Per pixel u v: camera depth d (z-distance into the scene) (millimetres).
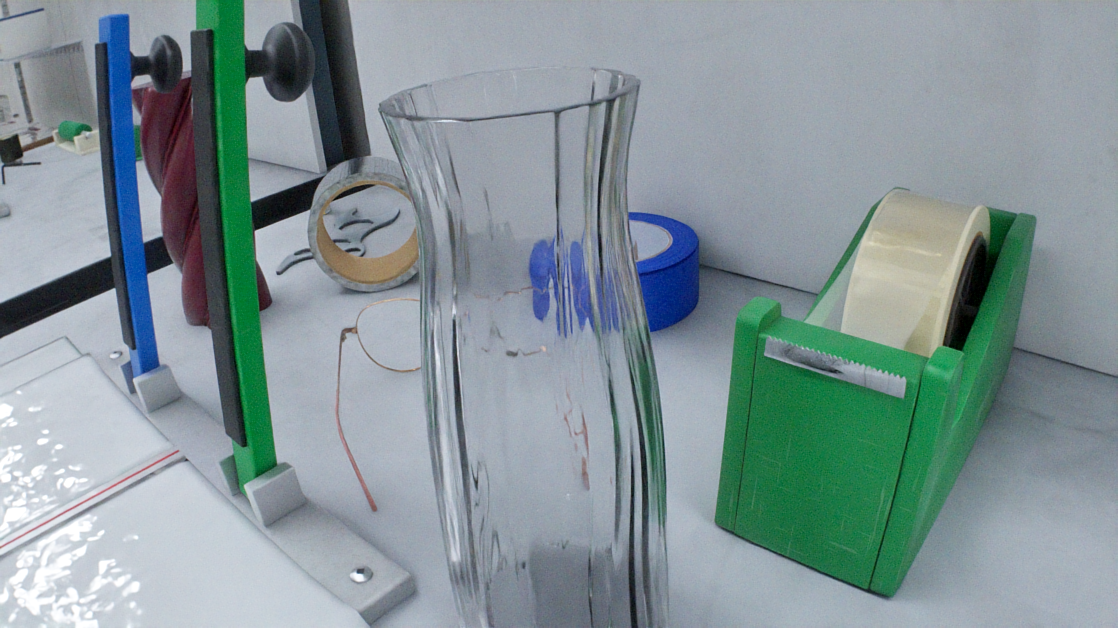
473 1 623
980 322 309
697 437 386
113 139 374
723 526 321
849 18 424
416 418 421
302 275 619
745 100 495
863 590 282
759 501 303
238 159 286
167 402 426
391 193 803
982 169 404
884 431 257
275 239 706
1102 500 301
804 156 482
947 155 416
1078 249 380
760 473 299
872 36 419
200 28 273
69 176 1087
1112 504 297
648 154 567
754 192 519
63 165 1178
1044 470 328
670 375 441
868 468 265
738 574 299
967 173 412
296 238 703
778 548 303
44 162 1236
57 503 341
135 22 1155
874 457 262
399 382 456
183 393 437
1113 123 340
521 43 607
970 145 404
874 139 445
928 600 271
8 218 908
